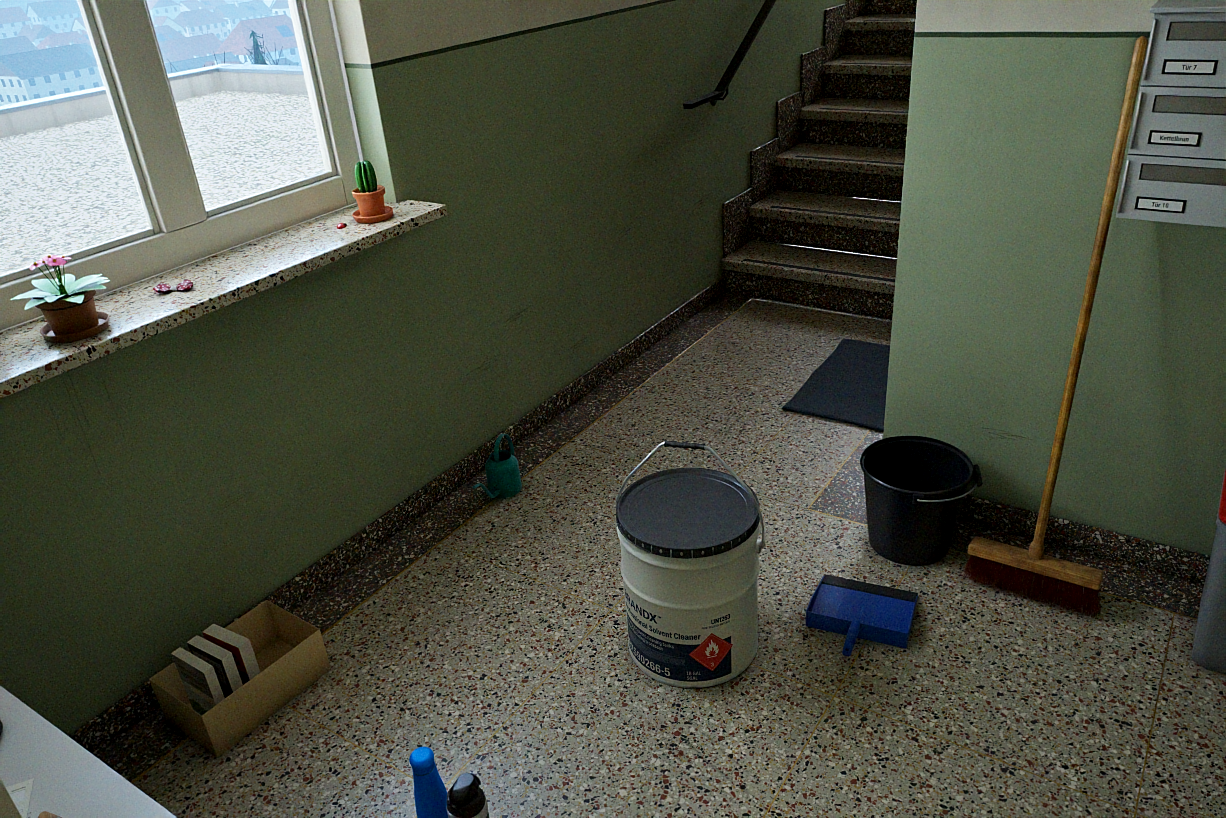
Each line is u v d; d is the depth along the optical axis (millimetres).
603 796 1909
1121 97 1995
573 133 3122
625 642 2306
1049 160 2128
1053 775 1877
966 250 2322
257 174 7221
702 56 3724
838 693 2110
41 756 1377
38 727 1430
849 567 2502
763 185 4427
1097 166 2078
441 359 2810
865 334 3812
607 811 1876
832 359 3605
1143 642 2182
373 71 2370
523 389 3189
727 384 3503
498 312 2990
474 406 2988
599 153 3272
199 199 2158
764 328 3937
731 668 2155
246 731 2122
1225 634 2031
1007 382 2411
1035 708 2032
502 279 2972
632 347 3720
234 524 2304
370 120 2445
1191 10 1625
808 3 4449
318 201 2445
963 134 2207
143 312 1904
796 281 4098
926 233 2360
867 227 4070
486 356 2985
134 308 1929
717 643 2100
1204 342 2112
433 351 2773
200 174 7366
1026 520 2537
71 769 1351
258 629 2349
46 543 1921
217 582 2298
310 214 2432
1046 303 2269
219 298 1970
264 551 2400
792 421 3221
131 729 2166
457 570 2612
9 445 1820
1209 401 2160
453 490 2969
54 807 1293
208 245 2206
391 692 2212
